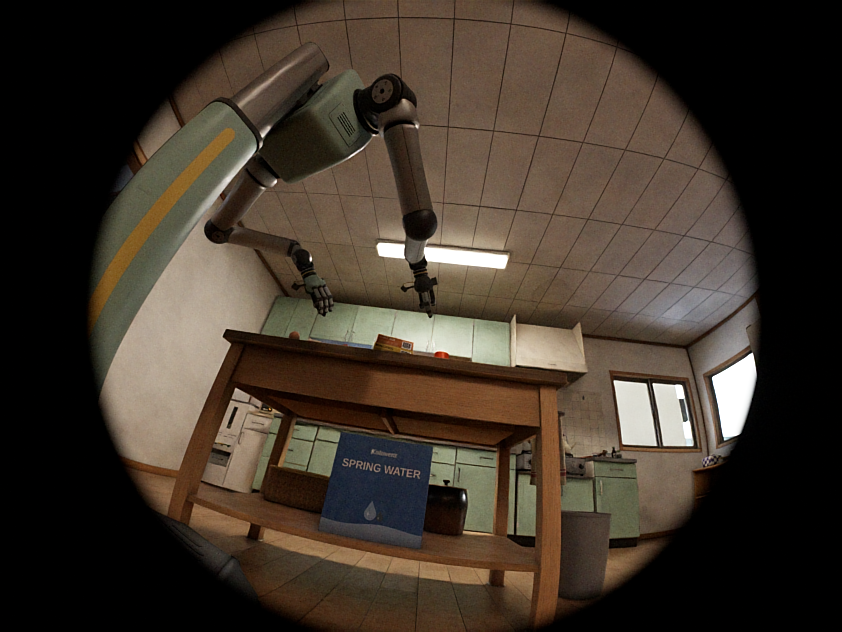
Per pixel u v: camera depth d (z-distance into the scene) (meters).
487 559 0.812
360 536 0.860
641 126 1.668
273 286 3.799
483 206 2.453
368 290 3.784
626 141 1.778
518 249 2.809
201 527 1.199
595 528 1.110
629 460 2.610
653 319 3.437
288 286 3.970
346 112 0.717
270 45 1.536
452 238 2.807
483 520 2.411
